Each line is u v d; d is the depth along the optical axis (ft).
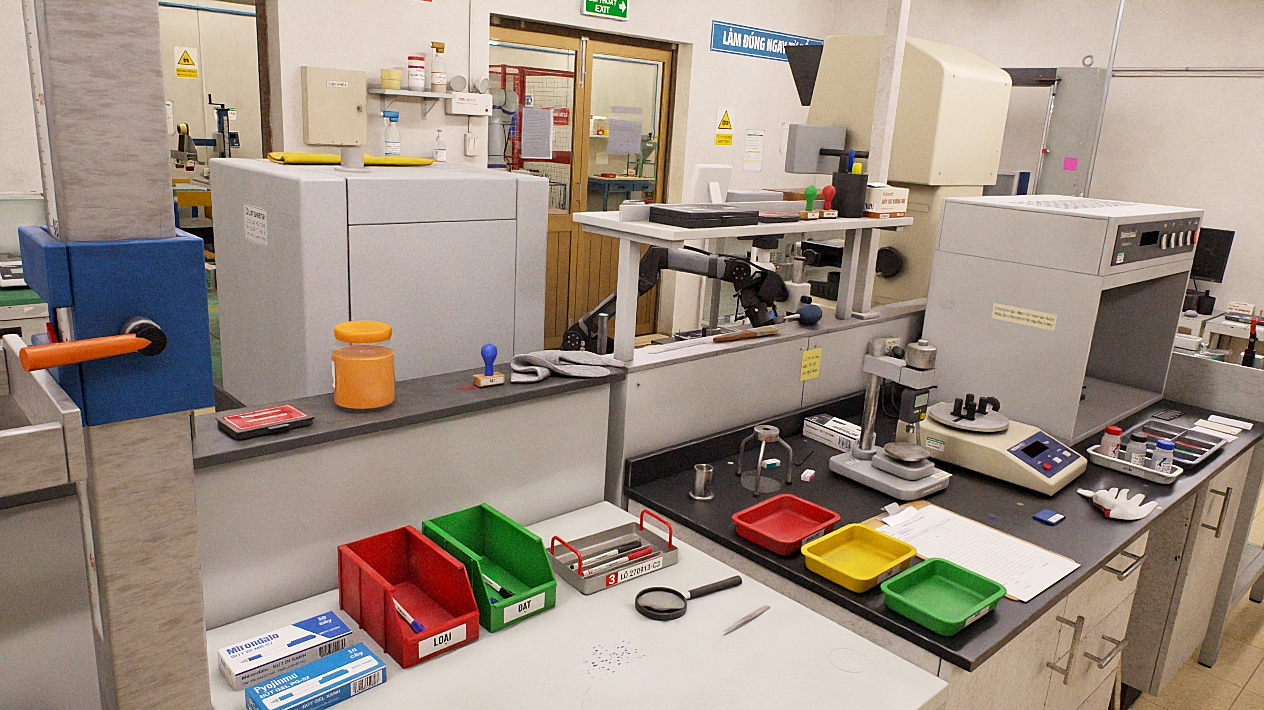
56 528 3.527
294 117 13.704
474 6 15.382
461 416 4.769
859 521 5.454
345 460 4.347
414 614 4.252
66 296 2.201
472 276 5.357
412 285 5.088
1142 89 17.399
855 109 8.958
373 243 4.861
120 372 2.326
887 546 5.007
